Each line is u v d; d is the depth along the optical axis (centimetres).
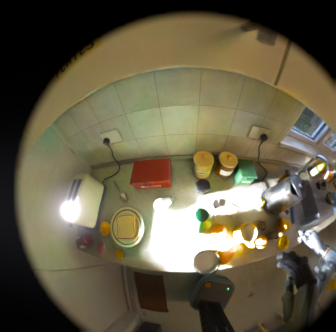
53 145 24.0
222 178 58.9
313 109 6.0
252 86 23.7
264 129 40.7
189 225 31.4
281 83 5.3
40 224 15.8
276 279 97.8
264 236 43.7
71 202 31.3
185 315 81.1
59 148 29.4
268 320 61.1
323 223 46.1
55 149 26.3
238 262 41.6
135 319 61.9
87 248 38.9
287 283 10.9
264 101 28.2
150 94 27.5
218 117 38.8
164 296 93.1
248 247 44.4
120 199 52.4
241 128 43.2
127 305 78.9
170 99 30.8
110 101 25.2
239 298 91.6
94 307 32.2
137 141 48.0
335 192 59.7
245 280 103.4
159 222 48.8
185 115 38.0
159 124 40.9
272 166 64.7
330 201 48.0
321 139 41.8
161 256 42.5
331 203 47.1
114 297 66.5
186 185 56.7
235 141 51.2
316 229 44.9
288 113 29.5
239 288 98.8
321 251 17.3
